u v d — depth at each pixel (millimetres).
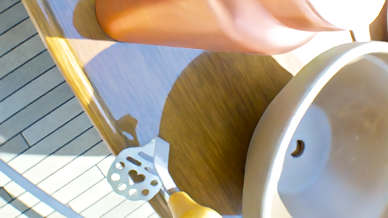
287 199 430
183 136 382
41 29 297
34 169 941
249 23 132
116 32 300
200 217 185
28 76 941
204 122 393
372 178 436
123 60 351
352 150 459
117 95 349
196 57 387
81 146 1011
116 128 331
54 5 320
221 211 406
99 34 340
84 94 315
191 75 385
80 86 313
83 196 1009
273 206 406
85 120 1019
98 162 1035
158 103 369
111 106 346
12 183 905
